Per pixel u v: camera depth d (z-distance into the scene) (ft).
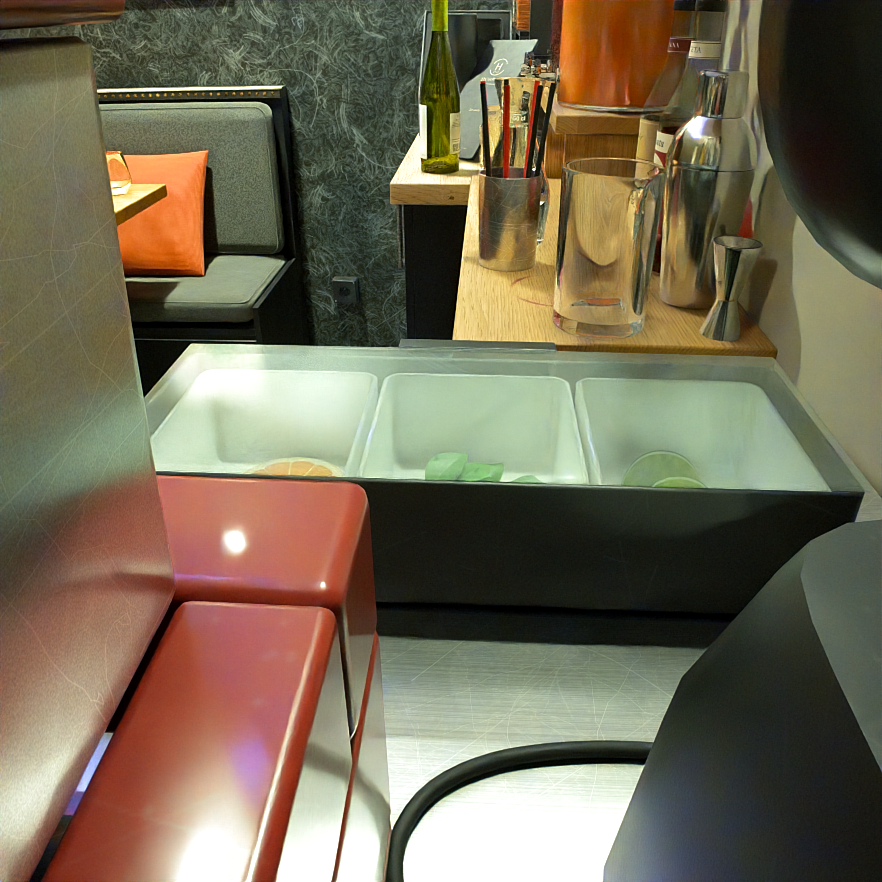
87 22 0.339
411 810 0.928
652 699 1.103
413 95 7.507
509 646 1.198
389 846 0.865
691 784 0.575
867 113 0.197
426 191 4.554
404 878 0.874
